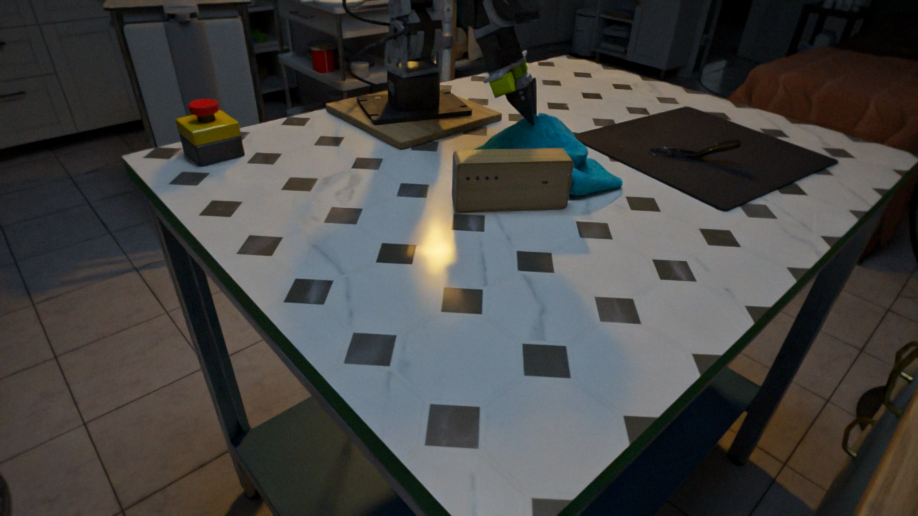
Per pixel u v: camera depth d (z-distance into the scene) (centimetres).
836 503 90.2
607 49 459.8
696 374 48.5
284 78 274.3
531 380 47.2
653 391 46.7
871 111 202.6
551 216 71.0
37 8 245.8
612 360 49.6
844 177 85.2
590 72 128.5
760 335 184.6
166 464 135.2
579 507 40.3
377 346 49.9
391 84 94.8
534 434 42.5
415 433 42.2
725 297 58.1
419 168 81.3
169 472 133.4
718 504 132.3
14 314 178.1
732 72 466.1
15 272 196.7
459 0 255.8
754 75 230.4
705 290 59.0
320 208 70.3
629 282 59.6
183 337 172.7
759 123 104.2
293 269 59.1
